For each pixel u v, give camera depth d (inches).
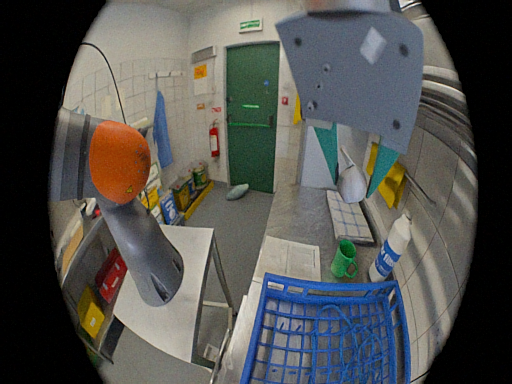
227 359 10.98
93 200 19.01
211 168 99.66
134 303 10.61
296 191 33.40
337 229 22.73
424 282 5.97
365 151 28.29
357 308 12.88
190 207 77.90
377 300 12.37
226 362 10.68
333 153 6.19
